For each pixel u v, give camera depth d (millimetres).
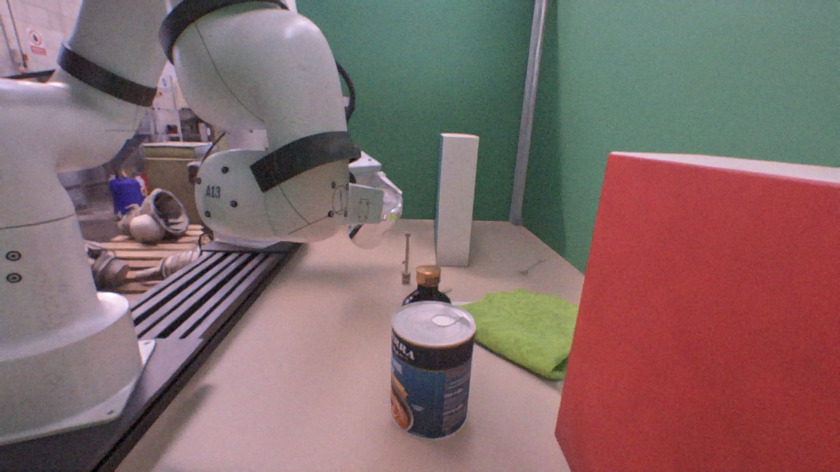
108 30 341
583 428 311
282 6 264
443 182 766
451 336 349
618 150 685
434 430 360
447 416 358
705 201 189
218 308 524
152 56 361
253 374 449
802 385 140
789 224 147
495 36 1074
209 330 477
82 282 322
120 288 1960
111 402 330
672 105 551
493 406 411
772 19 405
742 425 164
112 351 331
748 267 164
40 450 286
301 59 241
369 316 596
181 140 6137
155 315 499
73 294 314
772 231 154
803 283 141
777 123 398
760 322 157
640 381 237
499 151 1179
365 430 373
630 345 249
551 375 448
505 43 1081
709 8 488
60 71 348
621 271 263
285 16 242
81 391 311
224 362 470
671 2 558
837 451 128
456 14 1051
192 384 429
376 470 330
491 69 1101
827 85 352
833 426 129
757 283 159
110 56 347
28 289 288
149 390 353
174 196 2887
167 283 598
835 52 346
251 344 510
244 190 271
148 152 3064
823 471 132
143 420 356
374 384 440
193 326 481
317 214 274
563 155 913
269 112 244
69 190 4116
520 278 773
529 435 374
